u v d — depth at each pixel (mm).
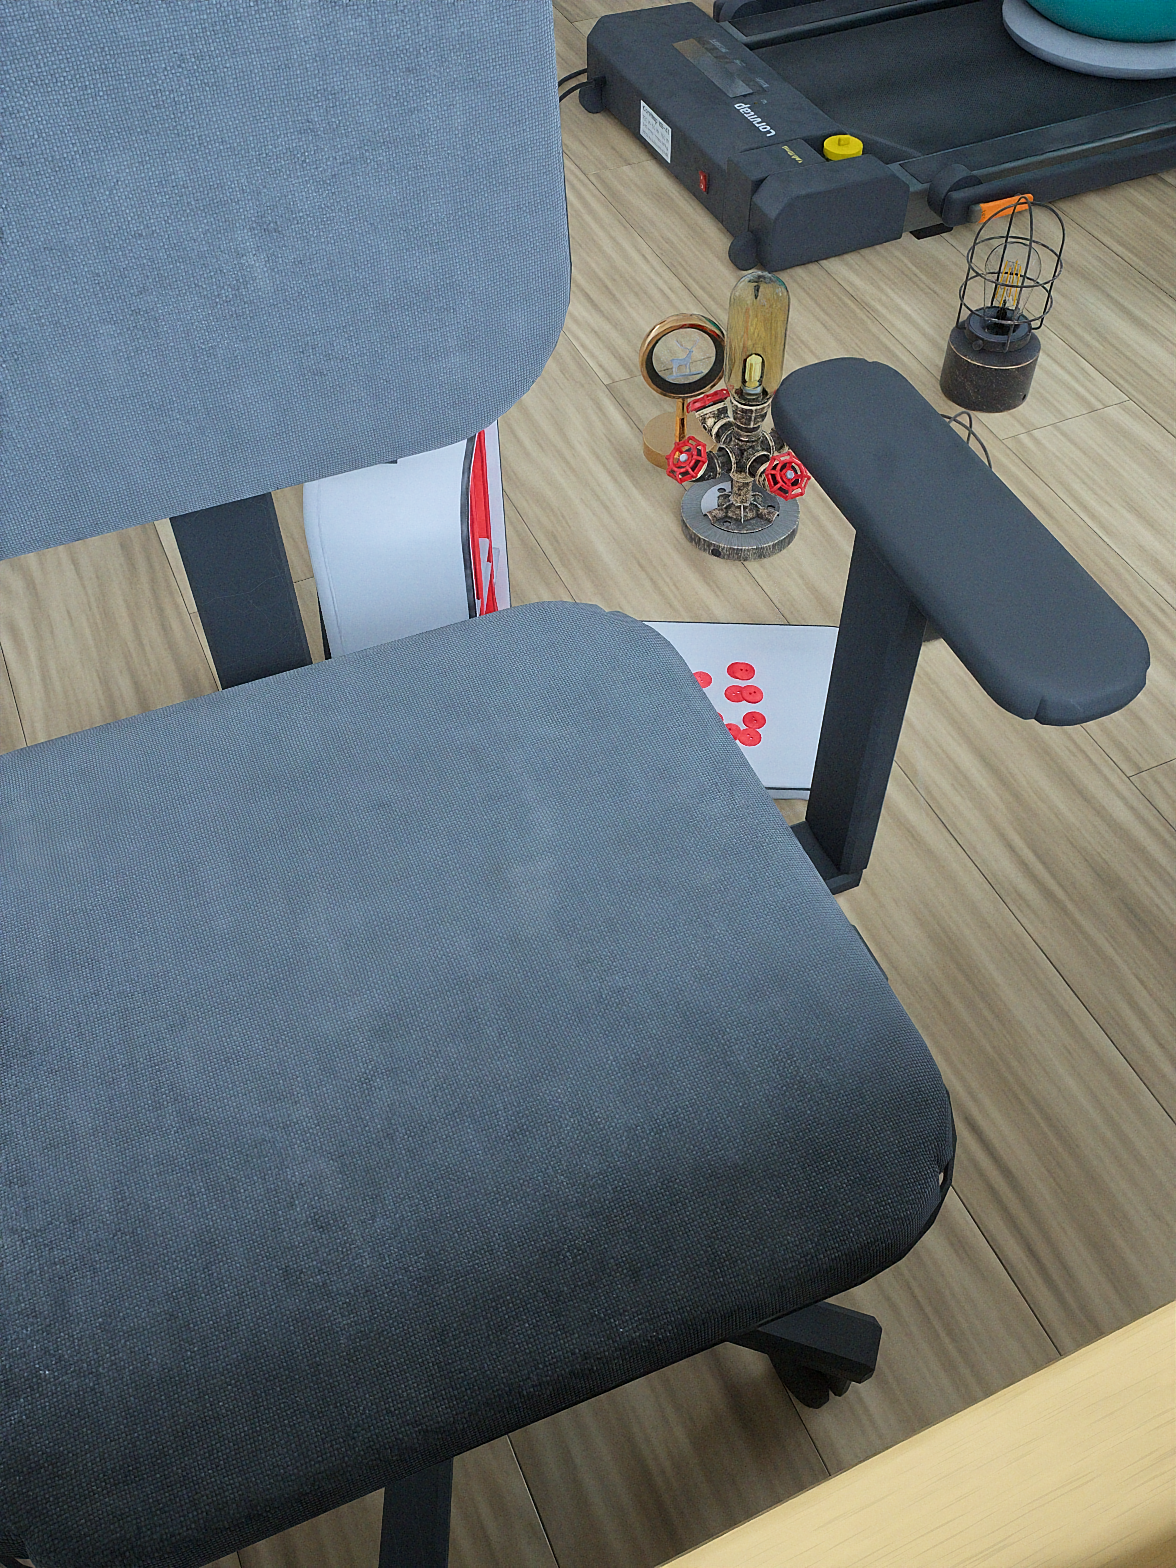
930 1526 288
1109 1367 307
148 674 1464
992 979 1225
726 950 702
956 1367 1020
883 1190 625
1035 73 2141
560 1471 978
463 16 659
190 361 712
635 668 827
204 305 696
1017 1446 297
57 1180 625
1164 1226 1085
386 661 831
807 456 644
